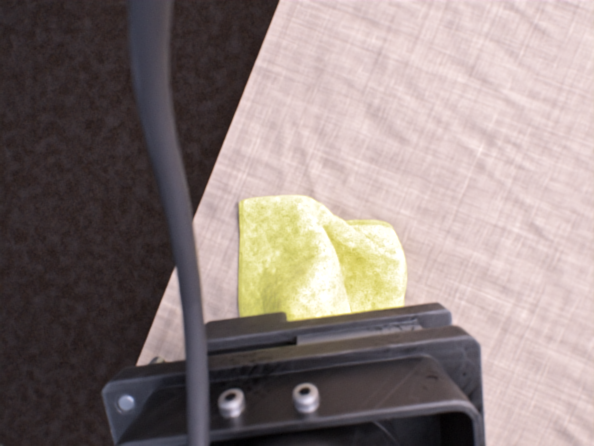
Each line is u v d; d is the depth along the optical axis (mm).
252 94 218
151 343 225
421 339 83
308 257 186
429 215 211
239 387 78
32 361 1179
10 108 1177
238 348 103
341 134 214
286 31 216
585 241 204
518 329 207
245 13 1112
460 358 82
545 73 205
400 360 81
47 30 1164
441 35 209
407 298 212
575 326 205
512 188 207
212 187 221
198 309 53
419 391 68
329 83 215
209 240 221
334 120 215
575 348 205
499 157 207
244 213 212
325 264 179
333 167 215
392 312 101
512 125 206
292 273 185
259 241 212
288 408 69
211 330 106
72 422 1169
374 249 192
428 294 211
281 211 202
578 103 203
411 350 82
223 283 221
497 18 207
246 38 1112
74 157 1161
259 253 212
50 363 1174
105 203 1154
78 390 1167
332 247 188
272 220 206
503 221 207
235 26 1115
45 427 1177
